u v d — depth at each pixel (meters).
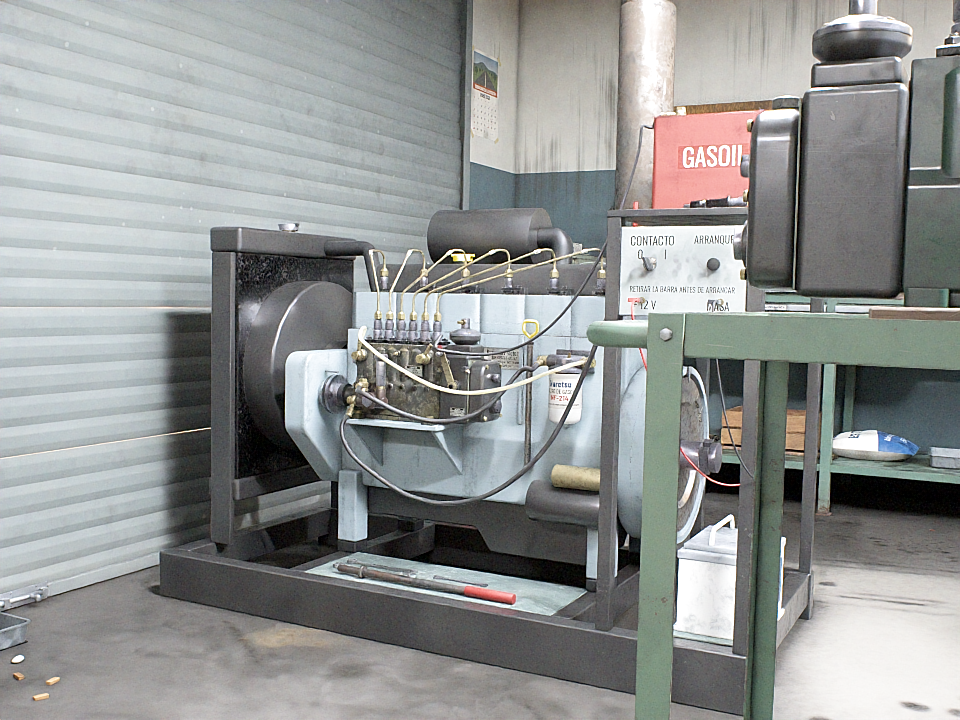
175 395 3.053
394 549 2.900
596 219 4.991
